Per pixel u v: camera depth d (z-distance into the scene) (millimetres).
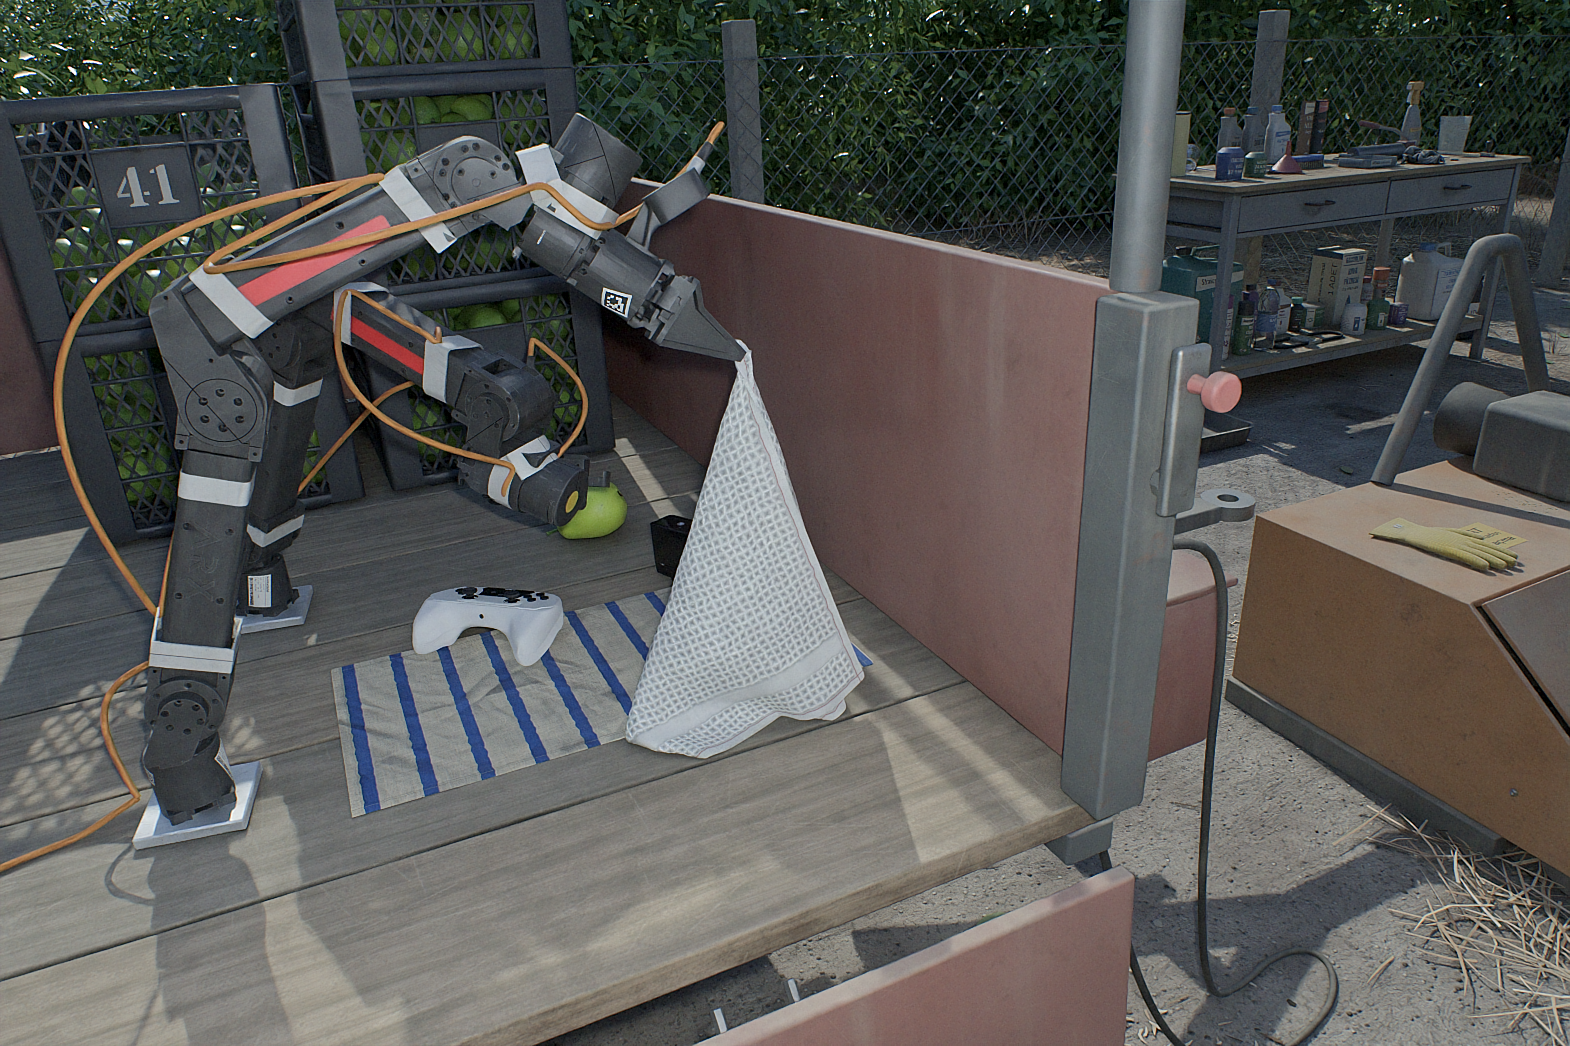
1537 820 1685
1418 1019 1488
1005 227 8563
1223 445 3665
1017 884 1785
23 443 1882
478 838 867
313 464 1543
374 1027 694
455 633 1153
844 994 719
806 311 1205
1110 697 803
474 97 1556
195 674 849
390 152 1450
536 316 1613
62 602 1312
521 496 1021
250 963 750
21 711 1077
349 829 884
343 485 1565
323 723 1035
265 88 1344
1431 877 1745
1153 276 722
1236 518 2050
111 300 1363
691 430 1672
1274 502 3226
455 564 1366
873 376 1094
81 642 1212
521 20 1459
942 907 1744
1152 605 786
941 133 9491
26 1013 712
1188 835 1875
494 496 1032
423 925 779
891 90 7245
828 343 1172
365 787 935
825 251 1132
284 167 1385
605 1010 727
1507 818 1733
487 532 1458
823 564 1317
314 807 913
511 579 1317
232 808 898
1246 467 3505
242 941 770
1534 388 2357
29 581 1376
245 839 877
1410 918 1664
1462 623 1737
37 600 1321
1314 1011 1513
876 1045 740
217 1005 715
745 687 977
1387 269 4474
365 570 1361
